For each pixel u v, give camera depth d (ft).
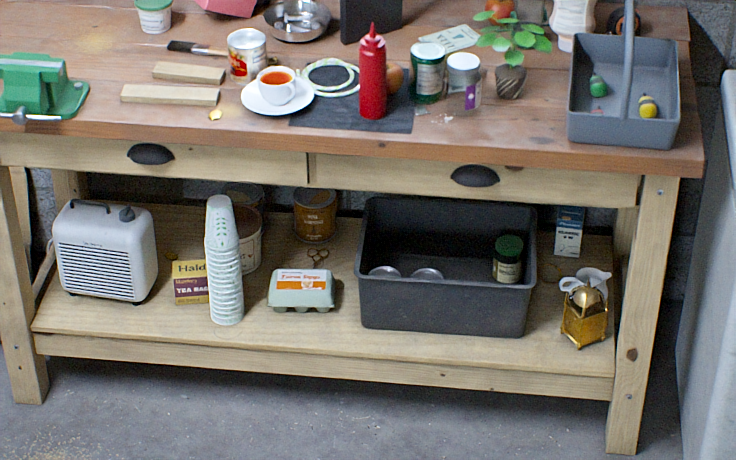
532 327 11.040
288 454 11.083
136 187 12.463
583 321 10.664
